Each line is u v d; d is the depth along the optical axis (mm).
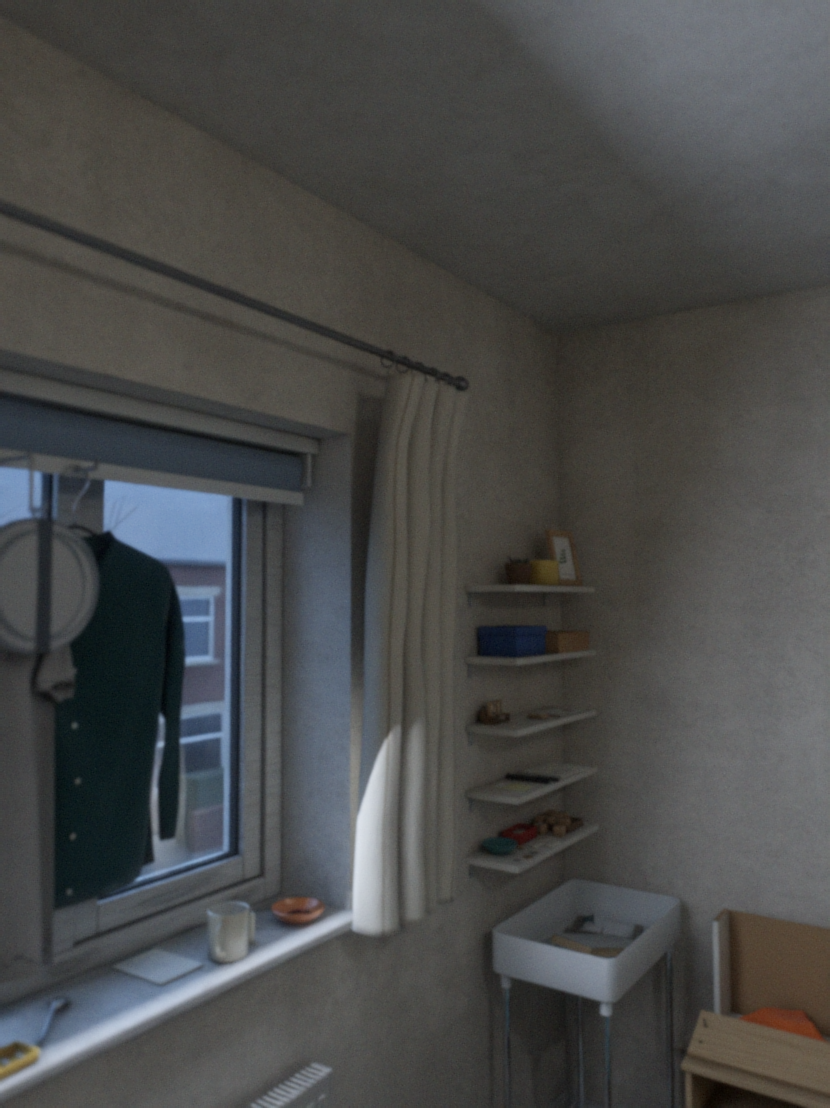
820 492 2553
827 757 2511
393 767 1914
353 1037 2009
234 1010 1713
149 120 1614
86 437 1603
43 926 1438
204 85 1566
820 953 2438
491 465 2630
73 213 1476
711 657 2707
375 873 1893
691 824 2718
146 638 1660
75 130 1484
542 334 2949
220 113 1656
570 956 2289
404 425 1949
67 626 1401
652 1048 2755
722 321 2734
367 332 2143
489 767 2560
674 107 1639
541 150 1796
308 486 2099
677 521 2785
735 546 2681
